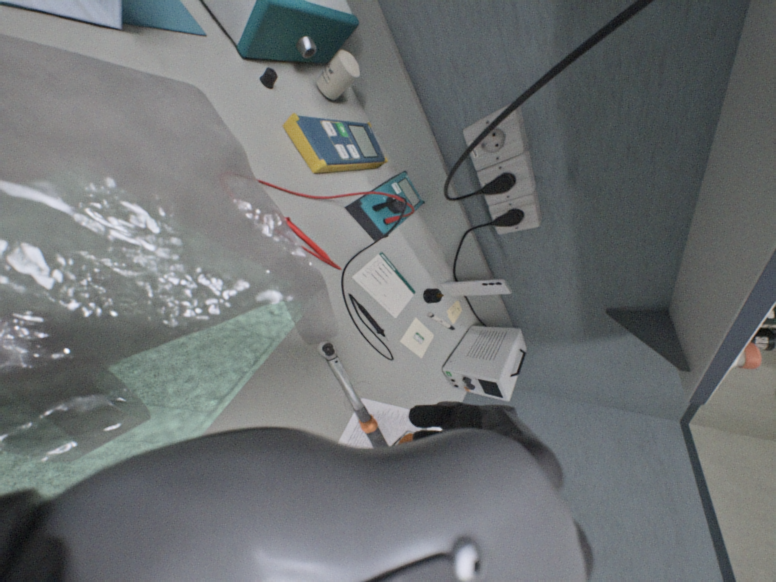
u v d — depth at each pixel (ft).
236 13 0.794
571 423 3.237
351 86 1.315
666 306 1.692
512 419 0.300
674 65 0.891
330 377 1.177
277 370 0.984
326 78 1.092
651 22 0.840
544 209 1.498
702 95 0.919
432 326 1.912
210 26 0.839
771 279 0.740
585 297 1.917
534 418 3.476
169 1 0.751
